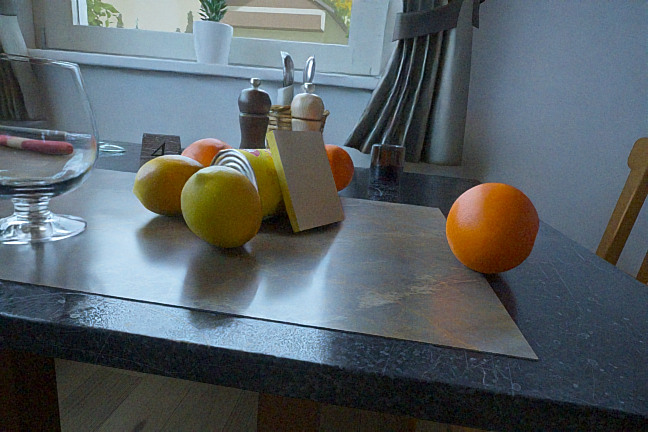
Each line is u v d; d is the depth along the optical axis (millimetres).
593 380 198
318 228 412
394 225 452
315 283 278
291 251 337
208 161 447
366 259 335
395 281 295
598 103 1042
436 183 811
